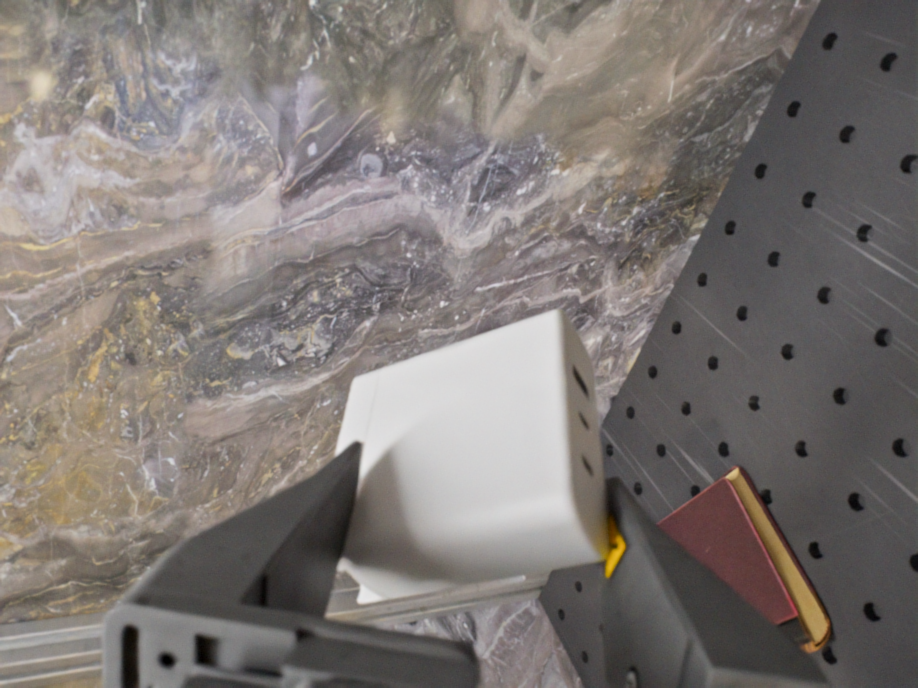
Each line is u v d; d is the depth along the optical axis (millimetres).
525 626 761
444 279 518
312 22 376
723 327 567
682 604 126
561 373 181
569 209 522
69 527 526
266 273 459
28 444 469
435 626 728
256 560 123
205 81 374
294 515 140
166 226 414
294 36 377
